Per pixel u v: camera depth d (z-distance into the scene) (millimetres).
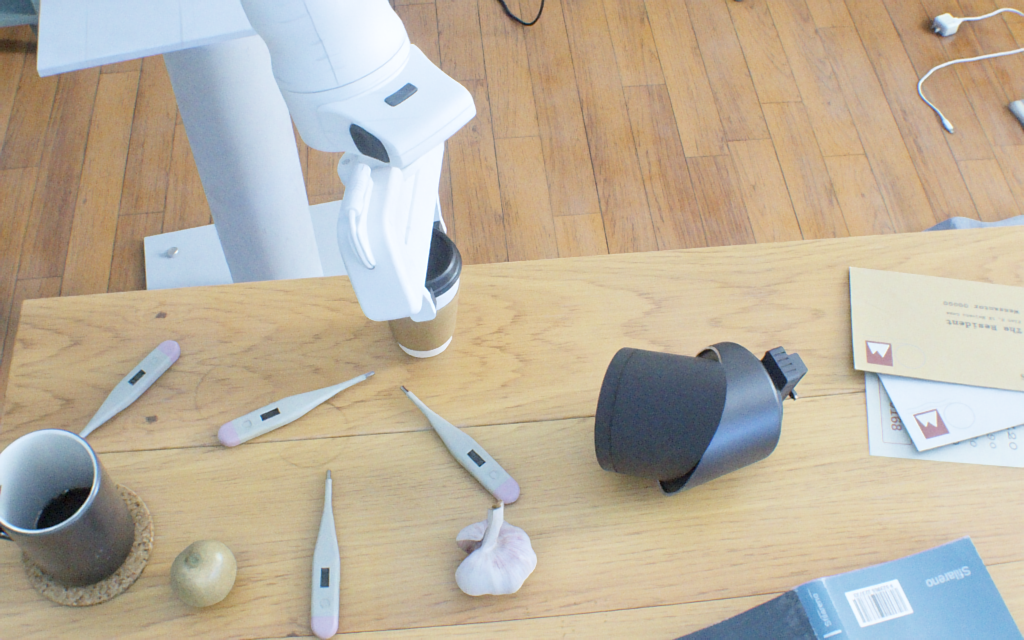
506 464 848
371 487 838
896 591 762
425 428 867
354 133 693
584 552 806
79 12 1158
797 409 873
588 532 815
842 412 870
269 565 801
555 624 775
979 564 778
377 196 723
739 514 822
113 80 2164
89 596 780
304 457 852
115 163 2035
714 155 2030
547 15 2255
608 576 795
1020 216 1922
